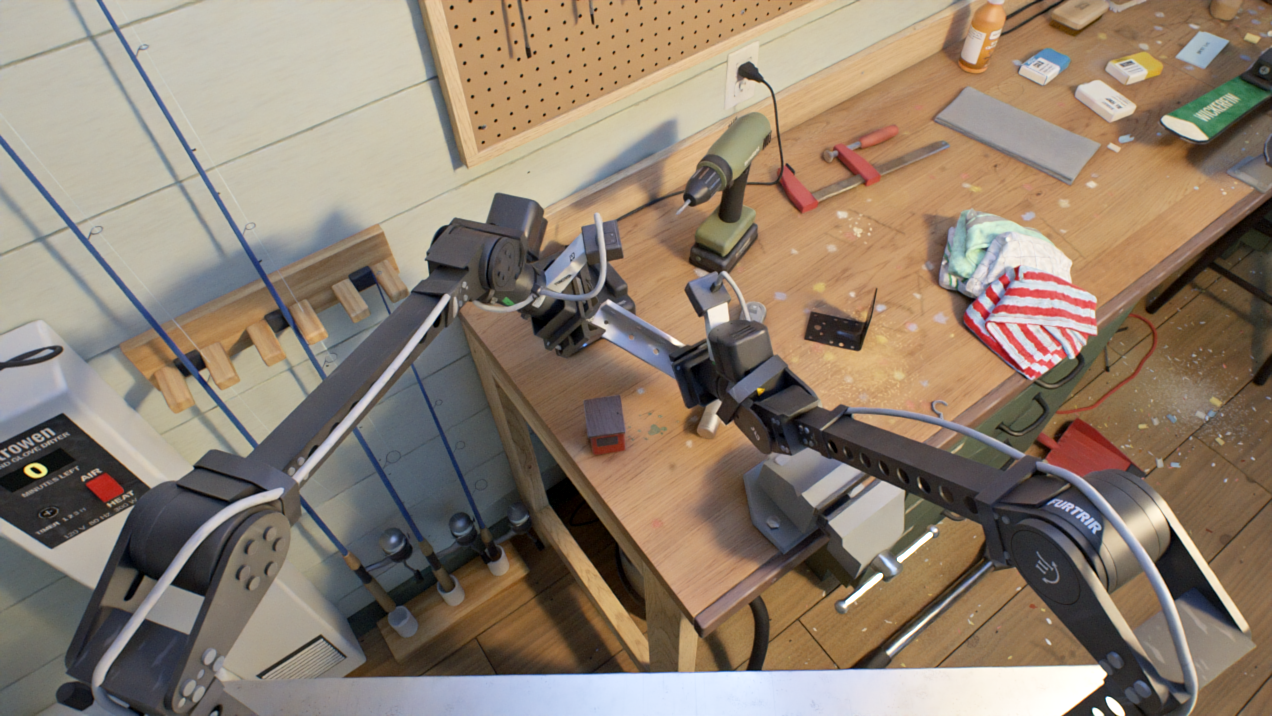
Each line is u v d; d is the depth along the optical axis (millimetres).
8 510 915
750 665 1701
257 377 1183
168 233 952
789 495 1020
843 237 1382
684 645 1207
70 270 910
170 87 847
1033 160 1475
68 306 937
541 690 980
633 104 1290
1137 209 1409
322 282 1113
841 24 1475
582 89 1165
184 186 926
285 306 1098
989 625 1862
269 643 1437
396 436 1480
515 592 1932
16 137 791
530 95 1114
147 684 488
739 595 1010
